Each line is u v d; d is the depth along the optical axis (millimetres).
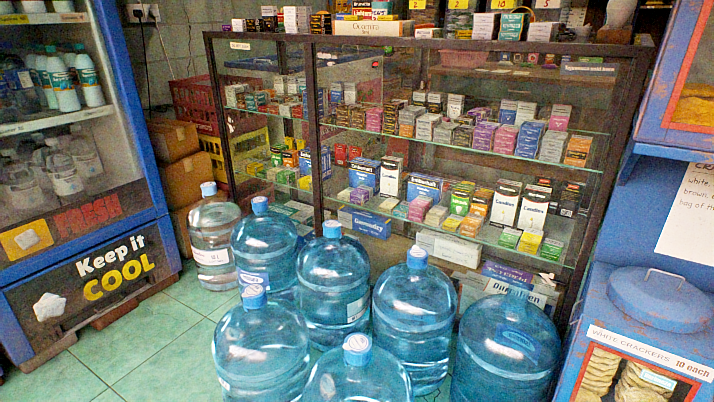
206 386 1342
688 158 640
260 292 1024
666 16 3303
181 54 2260
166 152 1837
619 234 982
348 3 3372
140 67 2083
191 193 1968
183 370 1402
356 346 859
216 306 1699
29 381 1367
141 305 1710
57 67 1321
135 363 1431
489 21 1020
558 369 1163
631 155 781
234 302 1721
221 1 2397
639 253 973
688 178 861
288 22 1361
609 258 1017
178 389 1332
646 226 942
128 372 1397
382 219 1915
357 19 1237
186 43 2270
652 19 3359
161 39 2086
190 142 1939
